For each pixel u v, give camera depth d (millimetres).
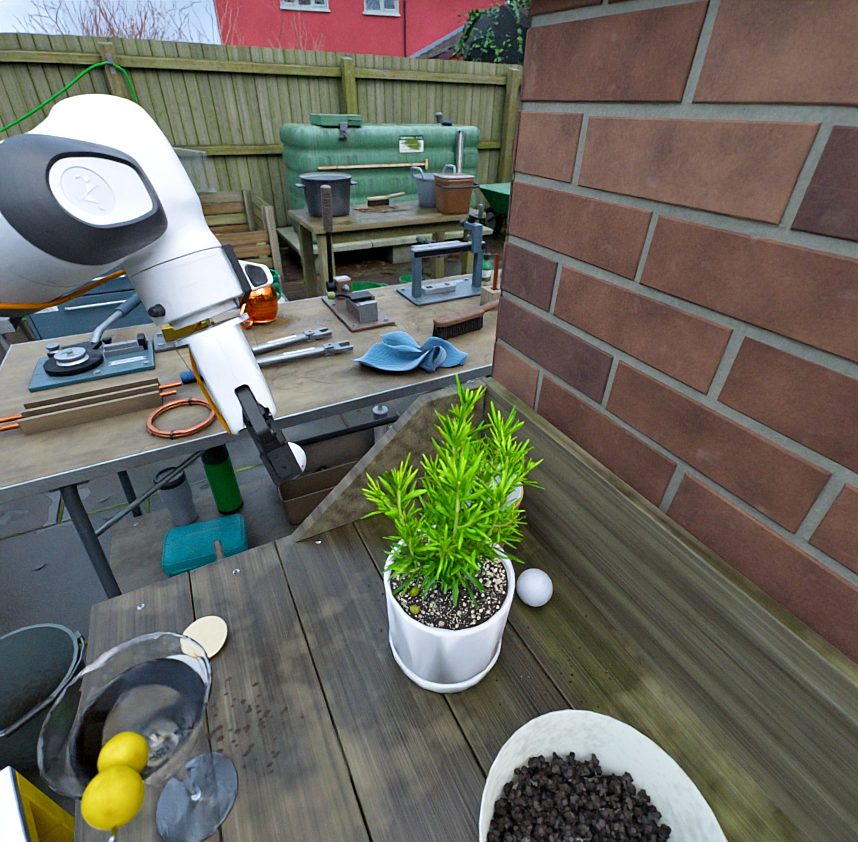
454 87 5076
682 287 421
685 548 416
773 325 362
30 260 320
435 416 630
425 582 399
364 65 4568
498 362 722
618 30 413
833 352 332
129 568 1246
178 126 4130
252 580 574
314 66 4353
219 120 4247
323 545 622
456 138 4342
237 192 4447
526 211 579
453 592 415
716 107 362
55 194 306
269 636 515
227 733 435
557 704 462
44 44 3505
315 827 380
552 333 593
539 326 612
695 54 366
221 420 480
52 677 1238
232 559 600
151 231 366
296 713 450
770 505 400
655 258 437
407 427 615
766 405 384
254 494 1490
